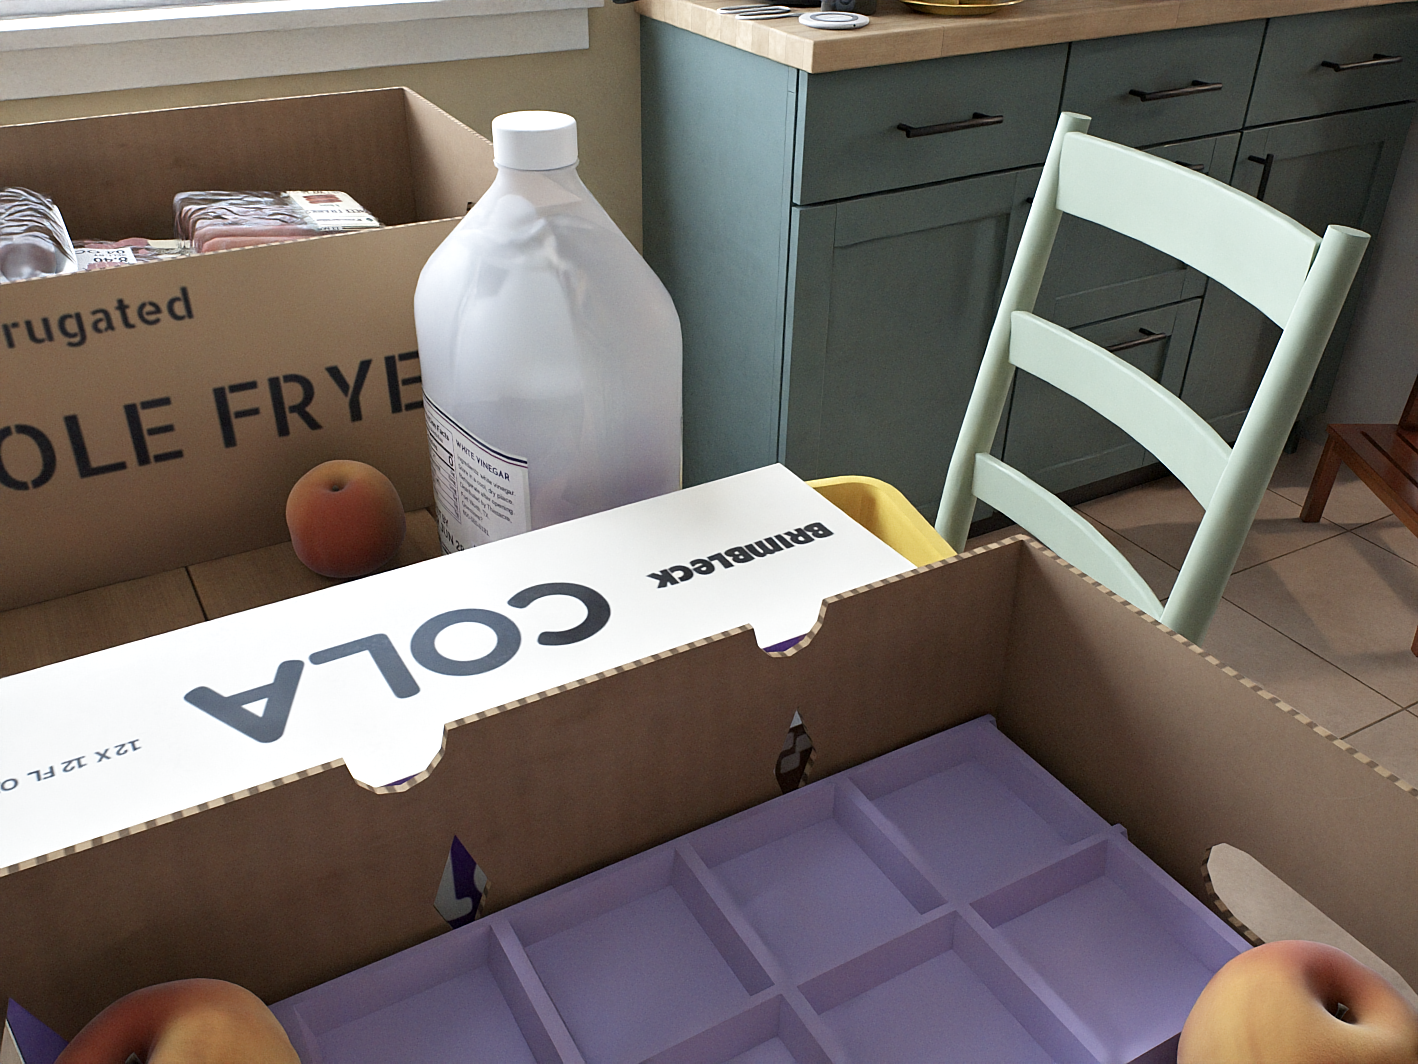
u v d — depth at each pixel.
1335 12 2.020
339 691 0.513
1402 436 2.239
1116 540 2.313
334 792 0.414
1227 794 0.471
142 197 1.040
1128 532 2.337
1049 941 0.476
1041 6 1.764
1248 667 1.993
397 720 0.498
